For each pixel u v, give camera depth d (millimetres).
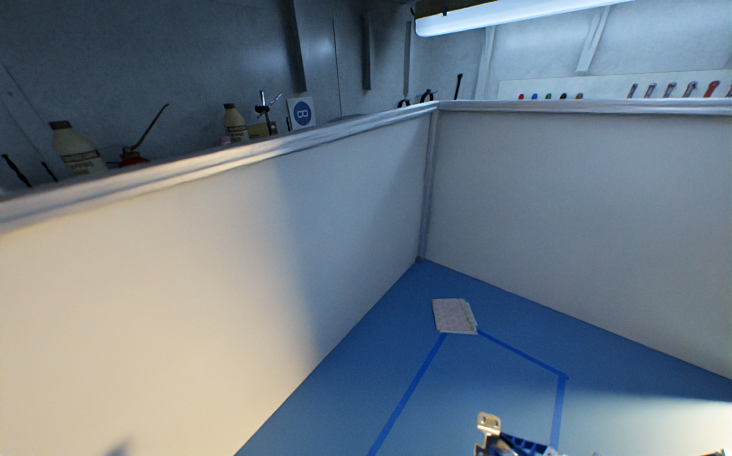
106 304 345
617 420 661
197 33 774
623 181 689
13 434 312
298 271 626
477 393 736
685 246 667
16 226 247
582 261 839
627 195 696
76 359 338
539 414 682
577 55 1290
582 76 1296
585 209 771
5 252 265
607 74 1250
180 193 374
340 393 759
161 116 772
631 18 1131
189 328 449
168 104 711
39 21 562
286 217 544
